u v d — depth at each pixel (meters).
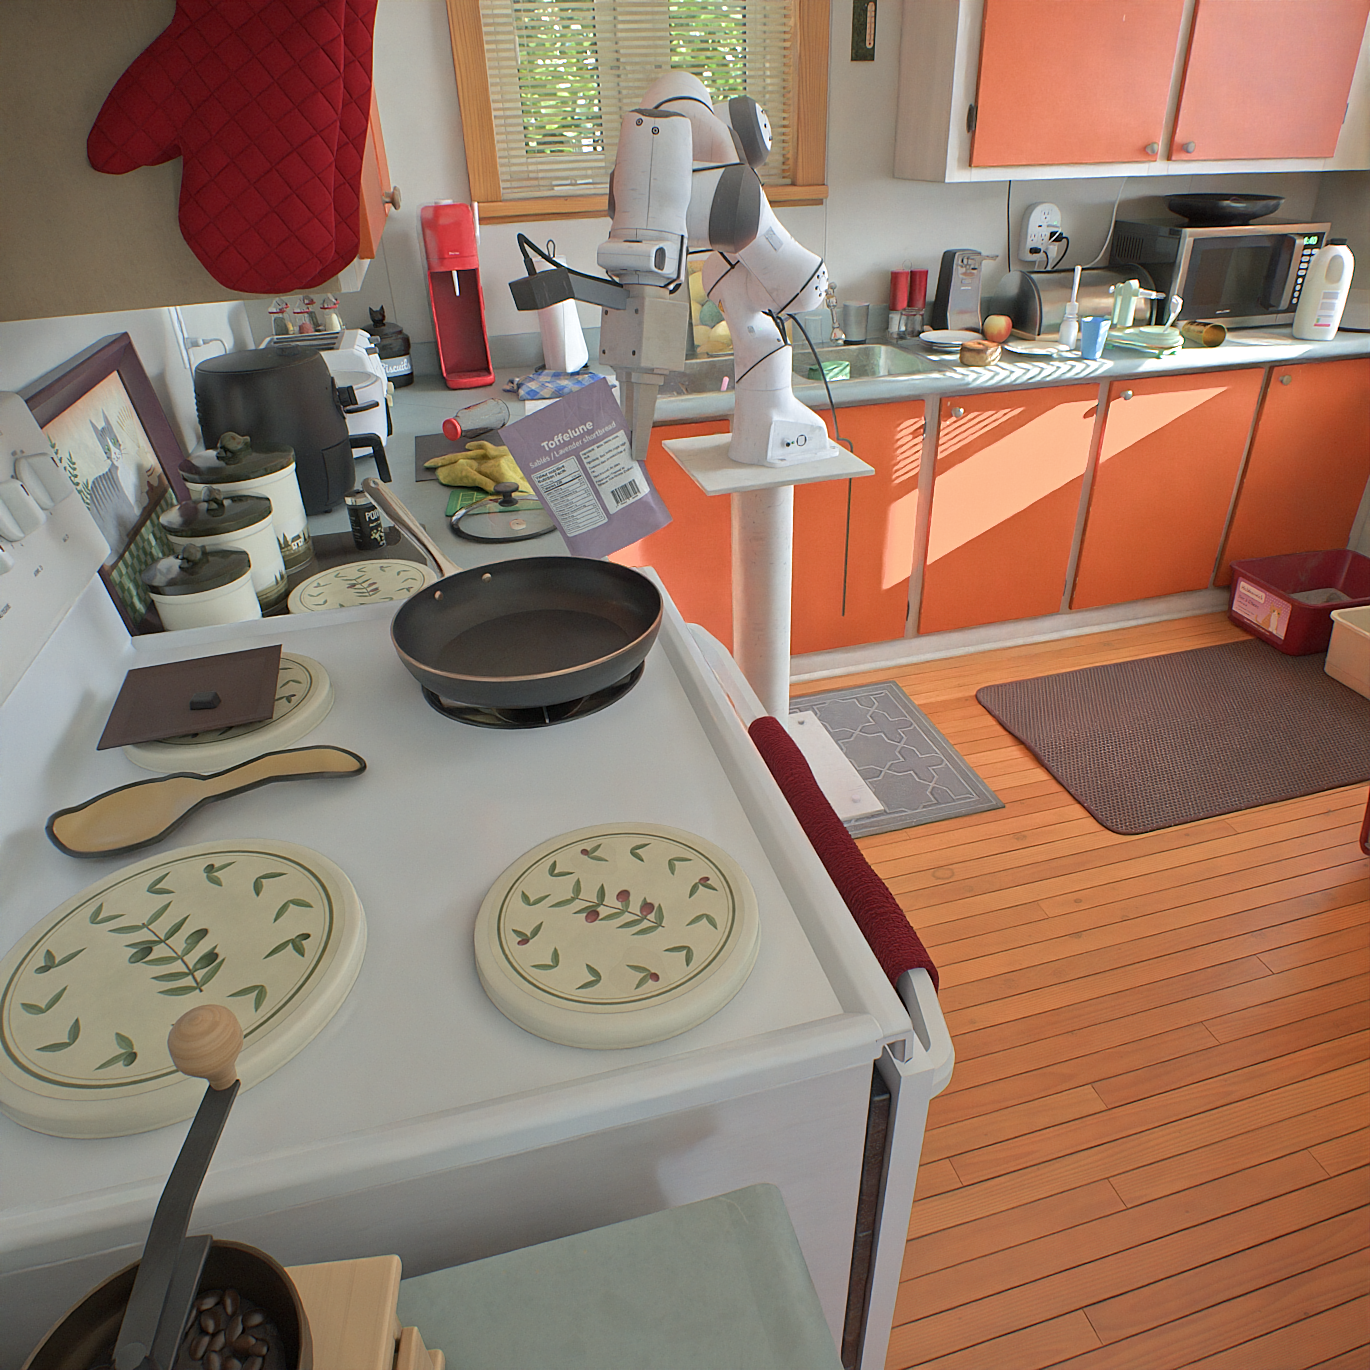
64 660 0.914
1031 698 2.585
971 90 2.277
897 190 2.653
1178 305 2.394
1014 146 2.351
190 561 1.127
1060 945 1.825
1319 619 2.657
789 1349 0.441
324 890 0.691
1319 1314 1.235
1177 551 2.850
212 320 2.015
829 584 2.585
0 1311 0.501
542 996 0.600
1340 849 2.028
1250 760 2.305
